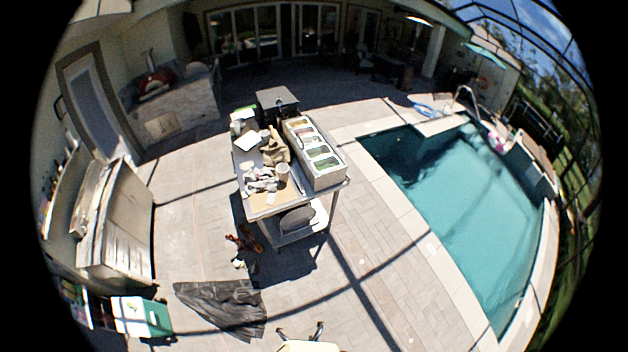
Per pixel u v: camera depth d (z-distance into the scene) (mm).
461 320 968
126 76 1742
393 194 2129
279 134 1394
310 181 1036
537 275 838
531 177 2501
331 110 3409
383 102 3825
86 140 823
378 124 3163
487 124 3936
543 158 2362
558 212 1470
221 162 2395
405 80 4221
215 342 897
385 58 4857
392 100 3955
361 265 1552
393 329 1081
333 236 1762
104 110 1270
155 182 2062
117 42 1121
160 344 631
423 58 5730
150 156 2441
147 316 635
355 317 1204
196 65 2466
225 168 2321
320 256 1615
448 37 5472
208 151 2545
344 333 1098
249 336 1001
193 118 2888
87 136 842
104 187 864
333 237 1754
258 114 1599
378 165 2456
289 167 1127
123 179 1157
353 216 1922
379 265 1544
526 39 1585
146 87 2053
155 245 1438
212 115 3065
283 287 1388
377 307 1255
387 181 2267
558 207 1577
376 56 5104
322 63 5799
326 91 4028
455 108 4243
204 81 2519
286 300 1305
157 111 2330
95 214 677
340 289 1393
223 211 1880
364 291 1373
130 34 1311
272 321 1156
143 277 945
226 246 1605
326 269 1527
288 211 1394
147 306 721
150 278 1049
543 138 2784
